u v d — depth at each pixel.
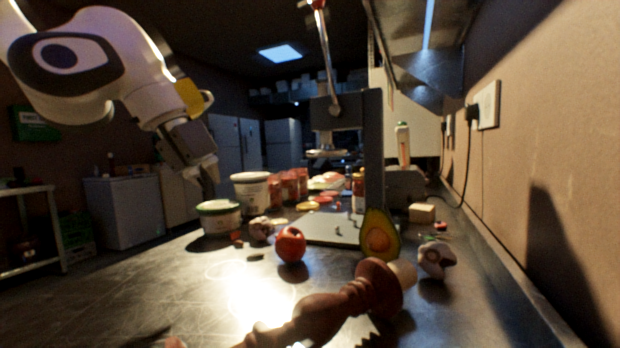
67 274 2.276
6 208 2.373
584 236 0.220
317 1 0.505
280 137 5.984
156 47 3.760
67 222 2.458
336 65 5.206
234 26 3.369
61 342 0.284
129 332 0.294
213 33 3.538
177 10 2.928
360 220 0.648
